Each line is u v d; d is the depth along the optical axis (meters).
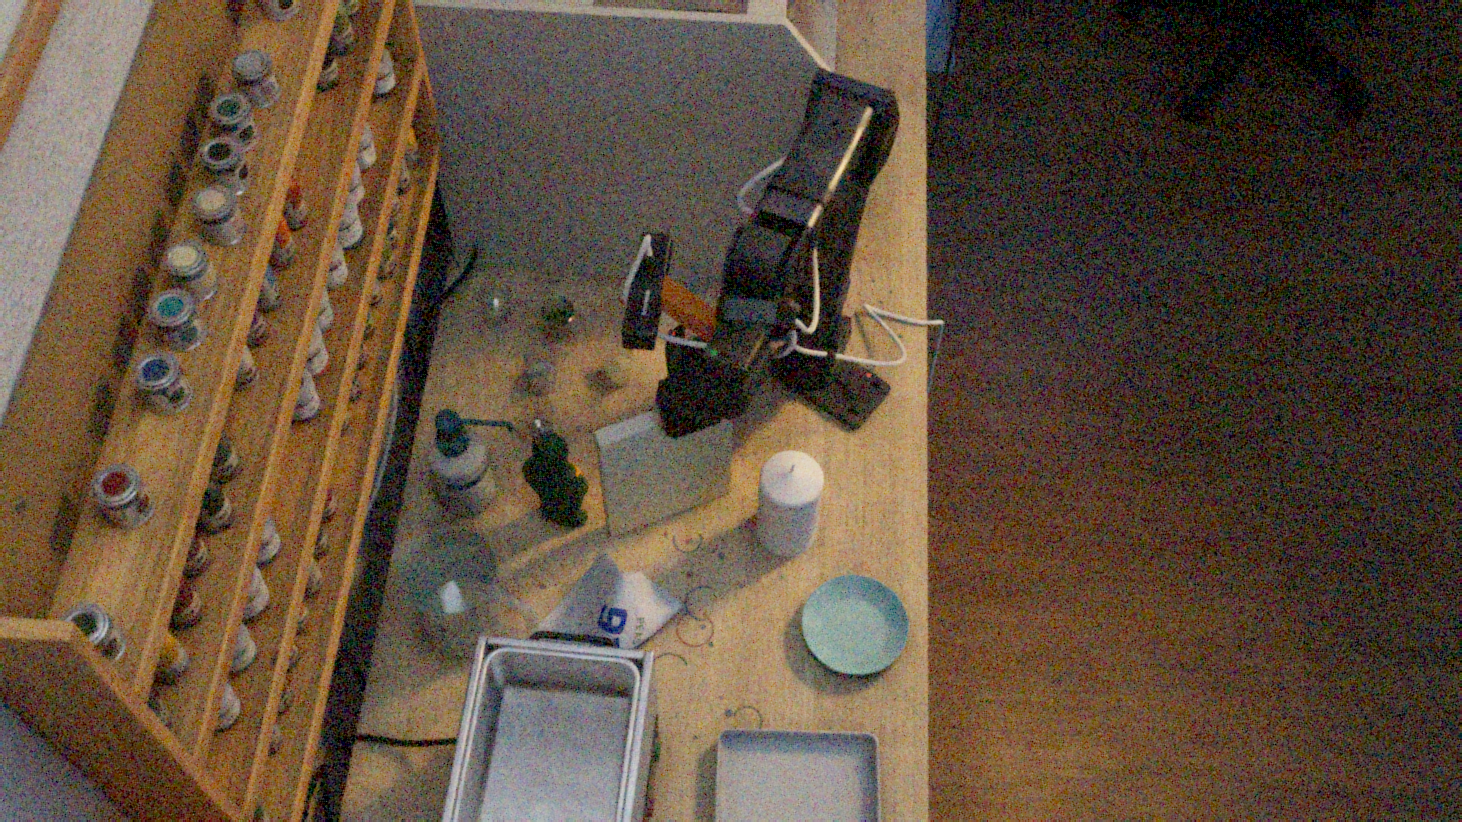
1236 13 3.267
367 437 1.483
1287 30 3.217
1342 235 3.085
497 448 1.823
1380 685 2.588
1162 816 2.468
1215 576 2.690
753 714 1.654
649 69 1.636
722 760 1.621
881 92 1.515
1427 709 2.566
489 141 1.752
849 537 1.766
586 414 1.849
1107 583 2.681
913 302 1.939
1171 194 3.137
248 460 1.176
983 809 2.471
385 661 1.682
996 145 3.201
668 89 1.660
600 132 1.727
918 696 1.666
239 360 1.082
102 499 0.975
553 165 1.781
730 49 1.603
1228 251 3.062
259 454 1.179
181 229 1.131
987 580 2.682
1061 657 2.609
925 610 1.719
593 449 1.823
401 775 1.616
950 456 2.811
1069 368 2.914
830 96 1.512
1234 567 2.700
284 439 1.194
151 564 0.990
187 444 1.036
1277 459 2.814
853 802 1.602
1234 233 3.086
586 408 1.853
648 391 1.866
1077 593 2.671
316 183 1.319
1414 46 3.359
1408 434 2.844
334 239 1.296
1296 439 2.837
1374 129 3.233
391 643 1.693
